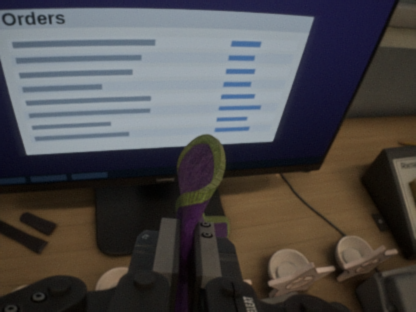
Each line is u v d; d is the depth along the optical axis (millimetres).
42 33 346
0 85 375
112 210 622
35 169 475
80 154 474
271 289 583
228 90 452
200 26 381
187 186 149
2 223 579
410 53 793
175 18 368
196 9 366
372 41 442
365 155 829
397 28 840
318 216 694
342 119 538
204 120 479
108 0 339
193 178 146
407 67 828
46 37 350
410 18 827
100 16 349
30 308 68
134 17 358
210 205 660
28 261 549
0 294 507
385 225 698
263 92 466
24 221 588
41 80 384
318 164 607
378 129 901
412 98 928
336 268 625
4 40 341
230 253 113
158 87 426
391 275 547
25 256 553
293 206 701
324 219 691
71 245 580
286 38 414
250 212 677
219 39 397
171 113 459
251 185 720
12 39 343
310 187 739
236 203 686
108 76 400
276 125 515
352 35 429
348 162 804
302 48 429
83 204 634
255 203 692
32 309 68
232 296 82
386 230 695
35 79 381
